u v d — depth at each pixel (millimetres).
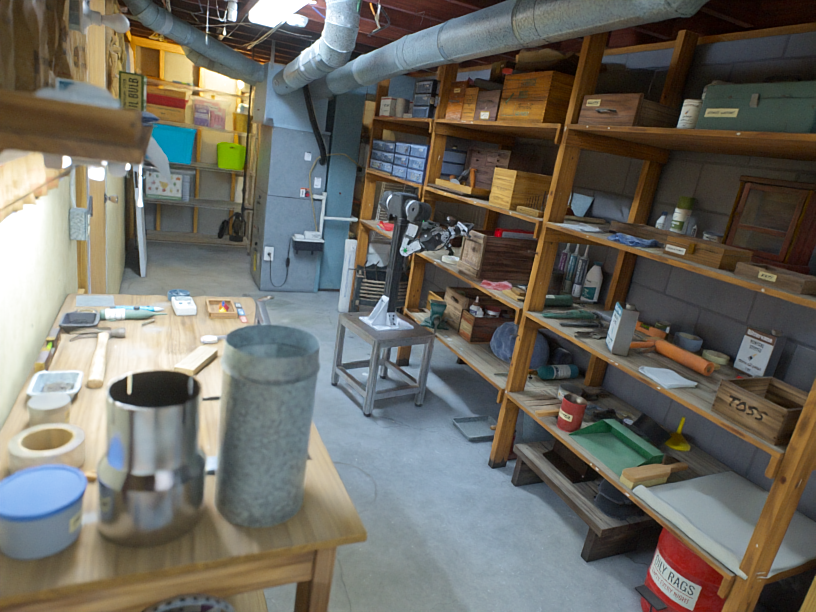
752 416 1545
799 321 1986
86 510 851
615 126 2000
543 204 2713
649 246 2020
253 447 830
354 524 915
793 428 1502
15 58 1083
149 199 5668
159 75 5863
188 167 5719
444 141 3387
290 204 4860
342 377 3227
